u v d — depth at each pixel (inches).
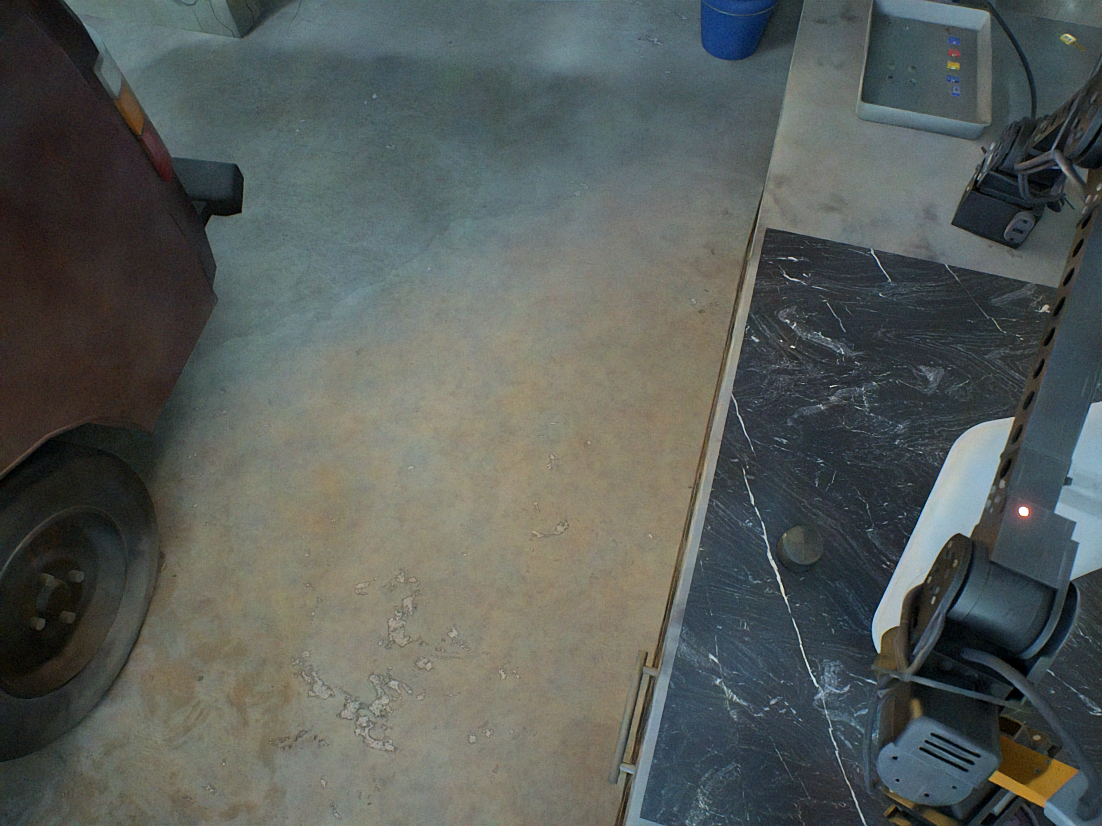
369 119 96.87
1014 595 18.12
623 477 71.56
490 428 74.49
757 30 96.78
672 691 30.57
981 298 39.67
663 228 86.47
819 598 32.23
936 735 17.48
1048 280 40.23
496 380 77.16
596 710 61.53
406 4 108.80
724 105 96.35
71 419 51.06
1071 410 19.88
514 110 96.90
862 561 32.96
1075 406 19.90
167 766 60.17
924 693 18.10
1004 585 18.22
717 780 28.92
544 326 80.26
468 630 64.98
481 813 58.06
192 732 61.41
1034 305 39.37
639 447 73.05
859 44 50.23
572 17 106.15
